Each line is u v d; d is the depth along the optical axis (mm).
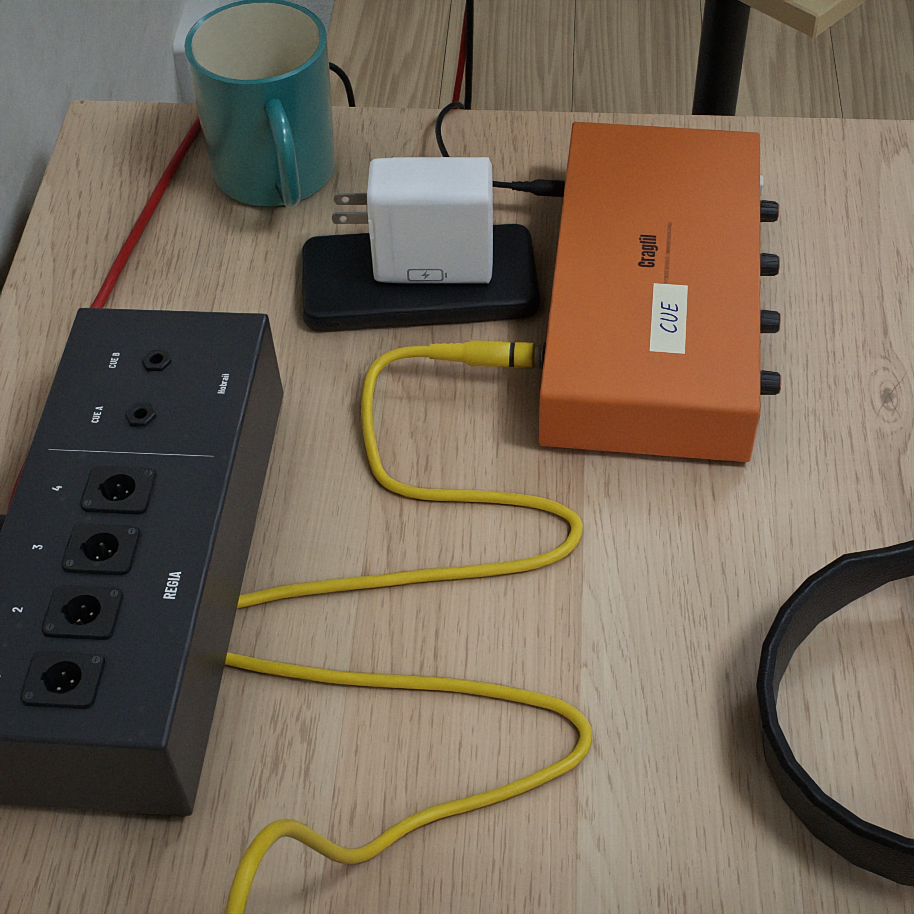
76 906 659
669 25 2321
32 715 642
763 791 686
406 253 853
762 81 2229
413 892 660
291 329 874
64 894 663
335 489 800
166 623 669
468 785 691
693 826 676
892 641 734
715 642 736
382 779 694
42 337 875
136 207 943
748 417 771
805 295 882
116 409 750
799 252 905
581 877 662
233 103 877
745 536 775
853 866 663
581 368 788
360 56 2289
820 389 836
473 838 675
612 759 698
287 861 670
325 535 781
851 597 733
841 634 737
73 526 705
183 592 679
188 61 881
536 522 784
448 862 668
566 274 832
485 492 789
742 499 790
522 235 899
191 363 767
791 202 933
